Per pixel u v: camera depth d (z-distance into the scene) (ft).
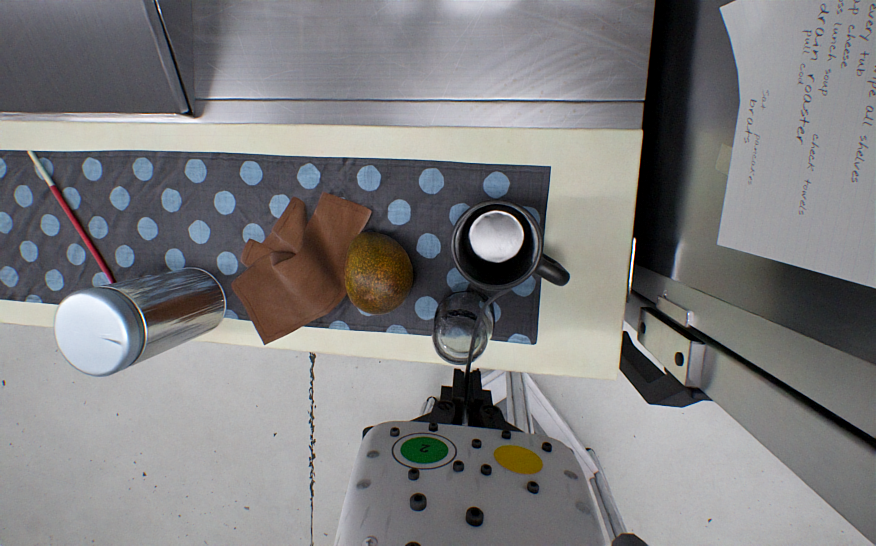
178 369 5.332
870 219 0.623
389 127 1.562
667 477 4.586
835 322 0.686
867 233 0.627
